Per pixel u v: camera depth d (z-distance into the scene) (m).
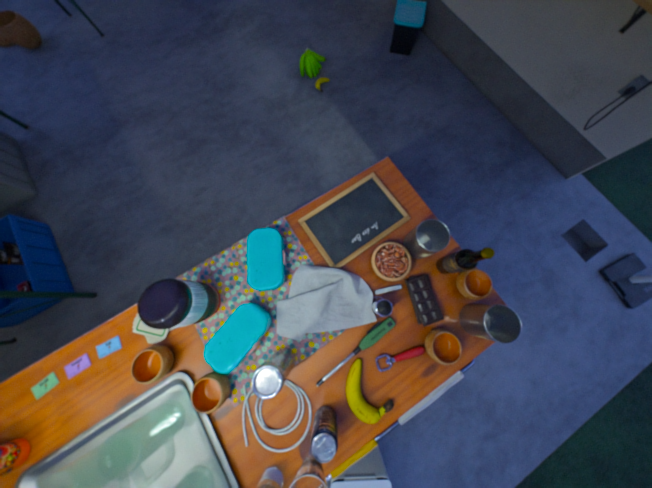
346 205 0.717
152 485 0.546
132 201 1.737
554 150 1.779
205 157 1.834
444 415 1.416
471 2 1.737
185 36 2.137
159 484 0.547
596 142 1.561
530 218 1.735
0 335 1.503
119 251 1.644
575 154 1.682
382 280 0.668
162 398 0.590
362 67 2.071
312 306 0.634
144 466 0.555
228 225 1.699
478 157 1.859
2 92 1.963
